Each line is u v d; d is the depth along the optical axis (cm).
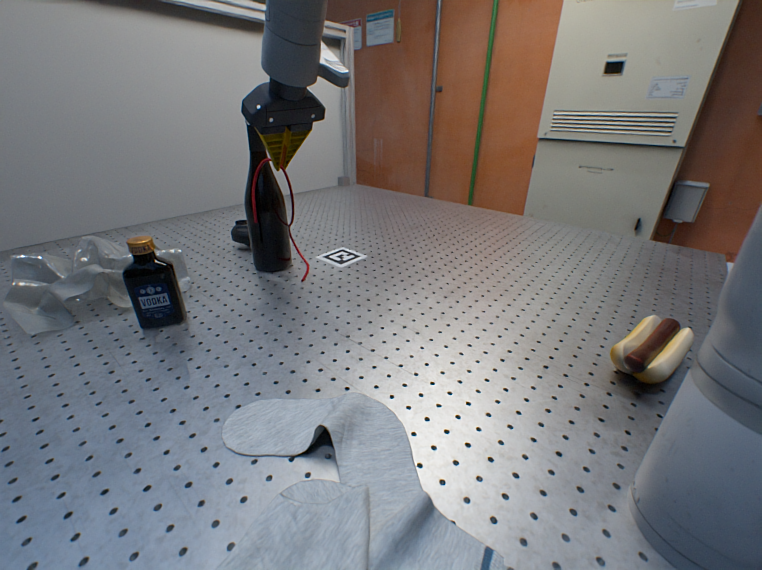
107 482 31.0
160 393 40.6
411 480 31.3
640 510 28.1
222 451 33.9
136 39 86.2
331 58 48.3
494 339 51.3
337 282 67.3
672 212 128.0
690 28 100.8
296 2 37.8
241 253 79.8
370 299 61.5
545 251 84.0
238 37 104.2
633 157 120.3
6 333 50.7
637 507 28.4
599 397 41.1
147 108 92.0
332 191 141.1
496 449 34.6
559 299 62.6
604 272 73.5
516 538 27.4
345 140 146.7
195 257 77.3
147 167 95.8
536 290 65.6
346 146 148.2
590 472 32.5
